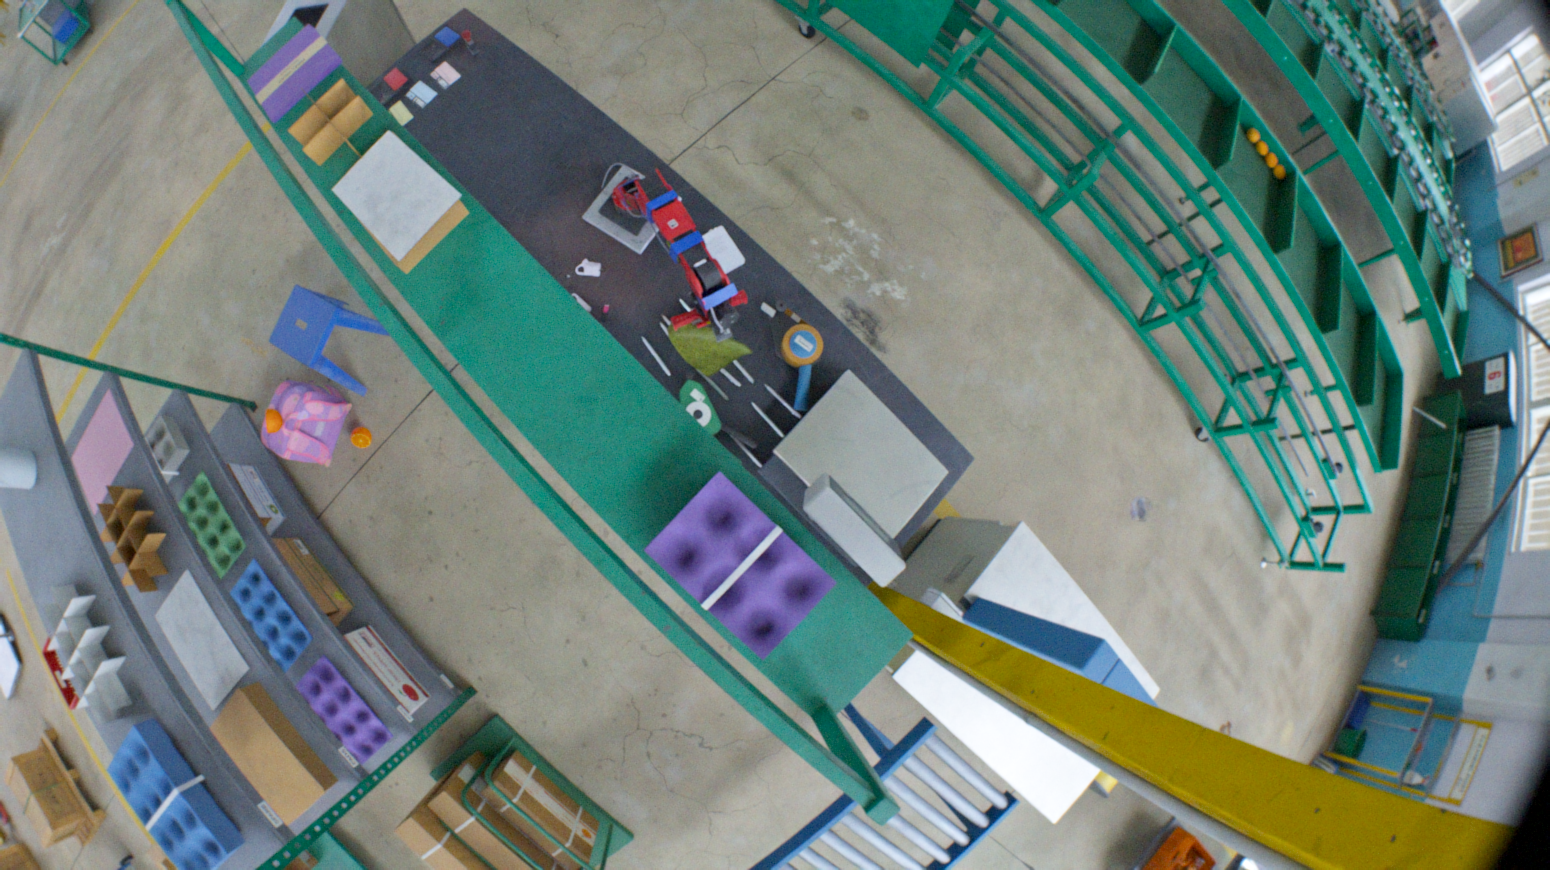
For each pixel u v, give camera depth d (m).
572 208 1.747
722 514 1.041
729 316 1.284
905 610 1.411
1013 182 2.481
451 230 1.205
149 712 0.954
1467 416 1.809
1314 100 2.070
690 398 1.606
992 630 1.387
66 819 1.732
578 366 1.150
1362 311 1.768
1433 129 2.027
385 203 1.156
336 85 1.193
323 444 2.339
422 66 1.864
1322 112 2.060
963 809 1.484
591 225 1.737
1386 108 1.818
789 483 1.552
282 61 1.297
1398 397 1.574
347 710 1.717
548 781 2.163
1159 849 1.837
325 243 0.796
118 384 1.554
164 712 0.956
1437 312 1.722
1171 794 0.402
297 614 1.806
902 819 1.500
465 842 1.755
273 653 1.751
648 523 1.099
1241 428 2.044
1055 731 0.670
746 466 1.613
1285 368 1.800
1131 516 2.366
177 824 0.827
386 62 2.445
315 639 1.791
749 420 1.634
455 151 1.794
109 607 1.000
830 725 0.937
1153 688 1.507
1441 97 2.179
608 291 1.701
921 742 1.522
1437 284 1.813
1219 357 2.348
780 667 1.048
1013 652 0.887
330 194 1.231
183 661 1.368
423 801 1.851
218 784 0.928
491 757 2.191
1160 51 1.882
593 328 1.162
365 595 2.225
